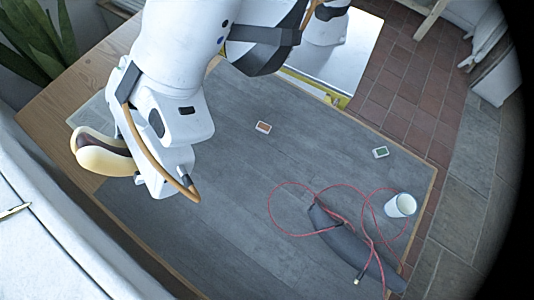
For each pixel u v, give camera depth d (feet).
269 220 1.900
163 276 2.103
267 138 2.201
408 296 3.645
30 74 3.437
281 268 1.751
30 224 1.090
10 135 2.230
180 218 1.907
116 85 1.237
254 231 1.865
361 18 2.977
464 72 5.557
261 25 0.994
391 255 1.769
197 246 1.820
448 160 4.674
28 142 2.734
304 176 2.050
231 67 2.552
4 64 3.004
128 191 1.998
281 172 2.066
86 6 4.421
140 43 0.863
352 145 2.170
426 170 2.060
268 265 1.761
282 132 2.227
